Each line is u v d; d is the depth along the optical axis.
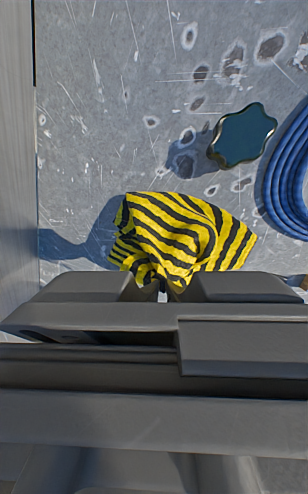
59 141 0.182
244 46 0.119
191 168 0.175
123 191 0.205
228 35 0.118
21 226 0.235
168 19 0.118
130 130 0.164
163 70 0.134
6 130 0.154
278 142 0.149
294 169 0.154
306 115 0.132
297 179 0.154
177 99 0.143
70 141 0.180
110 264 0.296
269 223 0.197
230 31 0.116
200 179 0.180
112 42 0.130
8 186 0.186
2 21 0.115
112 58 0.135
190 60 0.128
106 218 0.235
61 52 0.138
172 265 0.150
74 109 0.162
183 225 0.168
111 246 0.268
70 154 0.189
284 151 0.148
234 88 0.133
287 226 0.195
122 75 0.140
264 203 0.180
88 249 0.282
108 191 0.209
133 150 0.175
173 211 0.172
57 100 0.160
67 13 0.125
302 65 0.120
